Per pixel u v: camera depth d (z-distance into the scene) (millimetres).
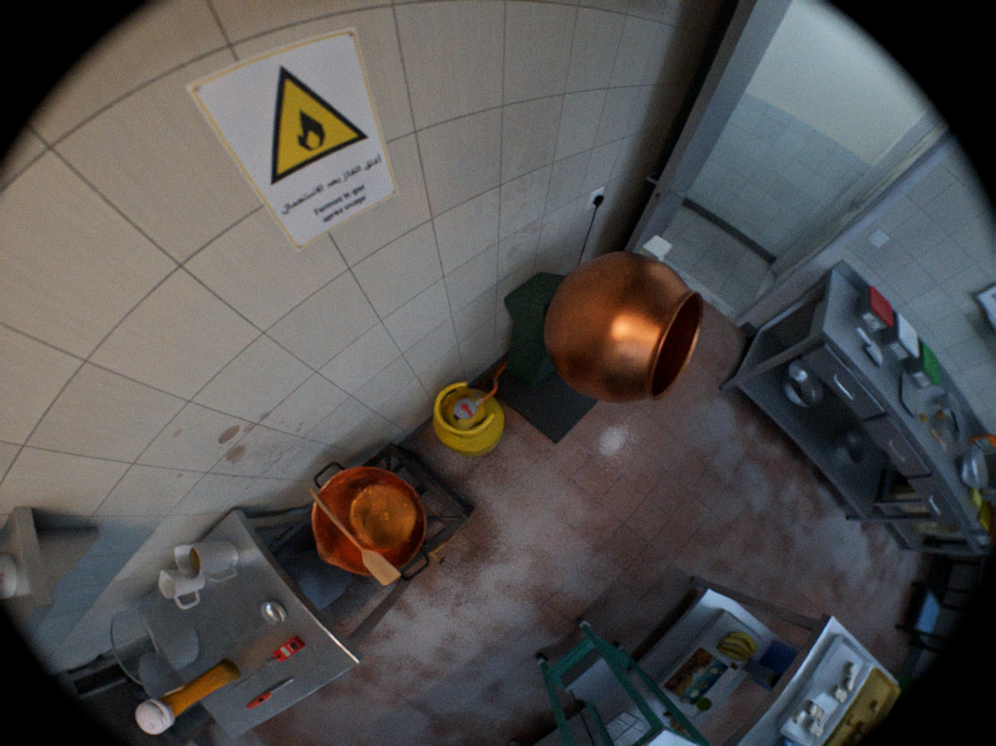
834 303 931
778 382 1488
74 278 164
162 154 164
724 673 853
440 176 472
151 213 197
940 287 592
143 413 337
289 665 525
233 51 133
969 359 577
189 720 674
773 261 2099
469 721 970
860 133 834
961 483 551
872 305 800
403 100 303
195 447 477
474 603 1255
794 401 1370
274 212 316
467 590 1282
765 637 925
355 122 288
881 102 598
